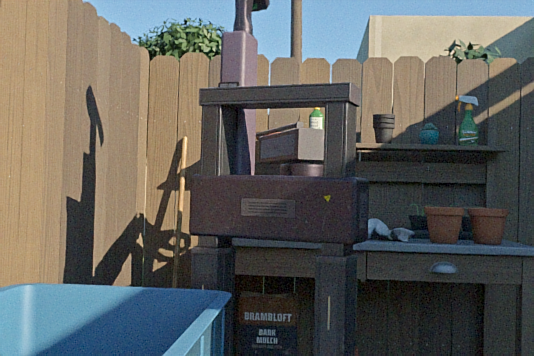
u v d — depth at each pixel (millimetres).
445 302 2857
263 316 2591
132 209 2768
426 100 2886
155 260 2960
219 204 1679
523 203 2842
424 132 2743
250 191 1647
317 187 1579
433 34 7763
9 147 1633
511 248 2277
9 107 1628
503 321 2836
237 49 1801
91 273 2270
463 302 2851
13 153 1656
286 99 1620
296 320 2597
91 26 2206
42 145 1832
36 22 1772
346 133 1562
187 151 2962
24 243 1733
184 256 2950
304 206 1590
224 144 1716
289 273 2359
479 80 2871
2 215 1605
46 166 1863
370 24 7824
